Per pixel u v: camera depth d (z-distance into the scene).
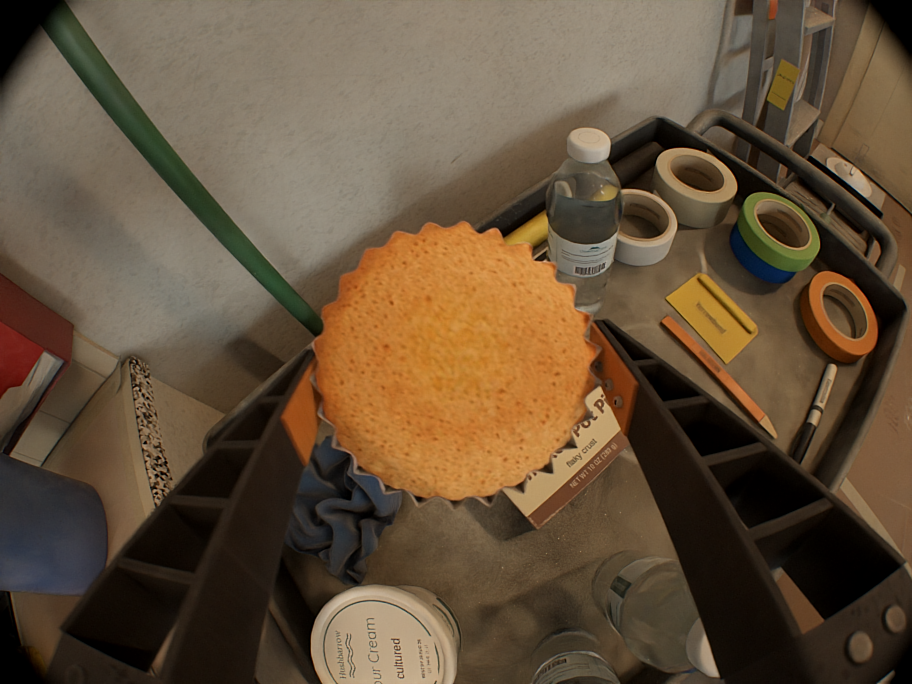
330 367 0.089
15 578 0.136
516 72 0.425
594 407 0.311
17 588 0.138
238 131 0.288
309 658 0.251
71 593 0.194
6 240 0.175
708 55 0.613
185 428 0.403
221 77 0.240
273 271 0.353
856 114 1.145
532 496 0.289
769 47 0.733
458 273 0.088
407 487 0.087
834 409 0.294
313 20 0.250
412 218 0.515
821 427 0.291
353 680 0.215
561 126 0.550
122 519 0.254
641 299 0.396
